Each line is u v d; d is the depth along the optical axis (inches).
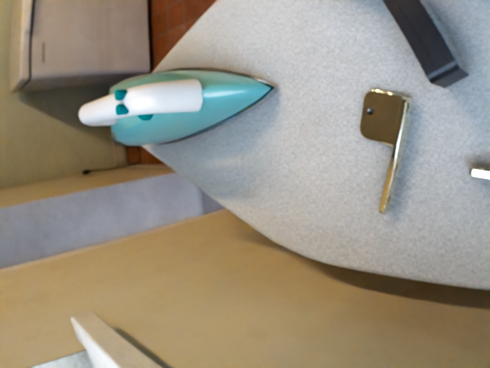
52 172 84.66
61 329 14.56
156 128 18.58
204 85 15.77
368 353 11.55
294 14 14.44
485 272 10.20
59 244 56.00
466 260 10.79
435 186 11.48
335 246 15.06
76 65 68.82
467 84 9.90
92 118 17.37
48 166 83.79
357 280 18.01
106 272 22.06
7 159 75.56
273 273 20.42
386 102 12.14
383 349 11.58
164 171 76.54
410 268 12.59
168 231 30.97
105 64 73.62
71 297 18.20
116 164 97.22
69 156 87.86
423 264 12.15
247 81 15.80
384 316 13.94
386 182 12.17
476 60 9.43
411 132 11.86
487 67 9.17
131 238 29.52
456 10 9.45
